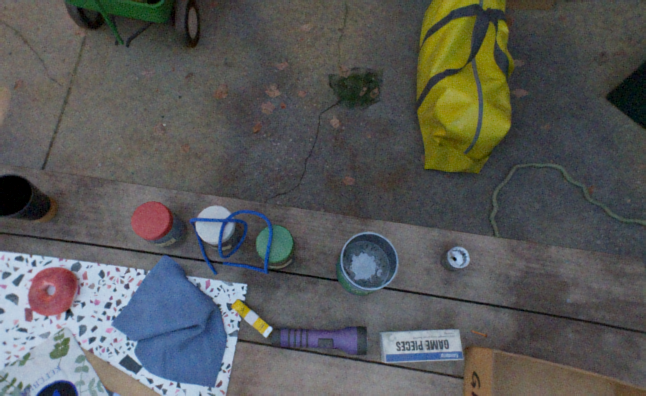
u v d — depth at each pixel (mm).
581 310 854
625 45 1949
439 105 1574
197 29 1952
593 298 861
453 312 849
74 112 1842
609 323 849
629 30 1968
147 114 1845
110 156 1790
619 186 1778
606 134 1840
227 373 810
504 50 1610
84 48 1926
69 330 828
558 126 1850
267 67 1913
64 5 1979
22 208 874
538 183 1779
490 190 1769
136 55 1923
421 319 844
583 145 1826
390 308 849
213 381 805
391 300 853
